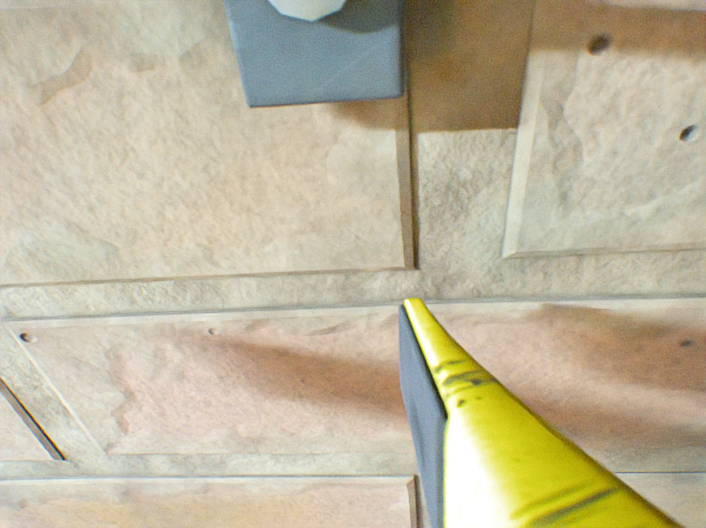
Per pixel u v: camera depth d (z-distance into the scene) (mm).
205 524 206
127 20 88
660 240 113
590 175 104
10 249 122
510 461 56
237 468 183
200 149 103
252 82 85
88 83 96
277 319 132
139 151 104
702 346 133
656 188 105
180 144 103
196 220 114
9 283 129
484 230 115
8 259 124
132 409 160
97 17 88
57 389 154
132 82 95
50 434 173
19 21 89
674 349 134
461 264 122
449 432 66
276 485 186
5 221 116
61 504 200
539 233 113
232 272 124
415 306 102
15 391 159
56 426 170
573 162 103
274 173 106
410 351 90
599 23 87
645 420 154
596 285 124
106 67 94
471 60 92
